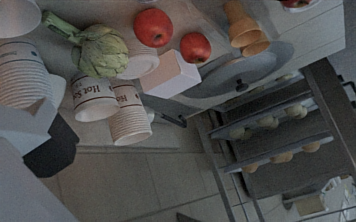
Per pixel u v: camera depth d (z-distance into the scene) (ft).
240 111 6.370
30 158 0.246
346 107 5.520
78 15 1.736
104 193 2.938
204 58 2.260
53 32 1.808
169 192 3.891
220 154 5.927
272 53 3.073
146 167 3.690
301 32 2.864
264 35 2.141
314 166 5.636
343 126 5.506
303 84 5.888
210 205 4.700
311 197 8.418
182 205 4.025
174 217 3.760
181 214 3.808
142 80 2.513
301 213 8.481
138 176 3.488
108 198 2.955
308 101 4.831
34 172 0.250
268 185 5.953
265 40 2.112
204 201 4.588
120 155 3.370
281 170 5.880
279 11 2.375
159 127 4.205
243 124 4.648
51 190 2.462
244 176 5.704
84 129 2.959
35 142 0.231
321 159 5.599
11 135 0.193
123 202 3.108
